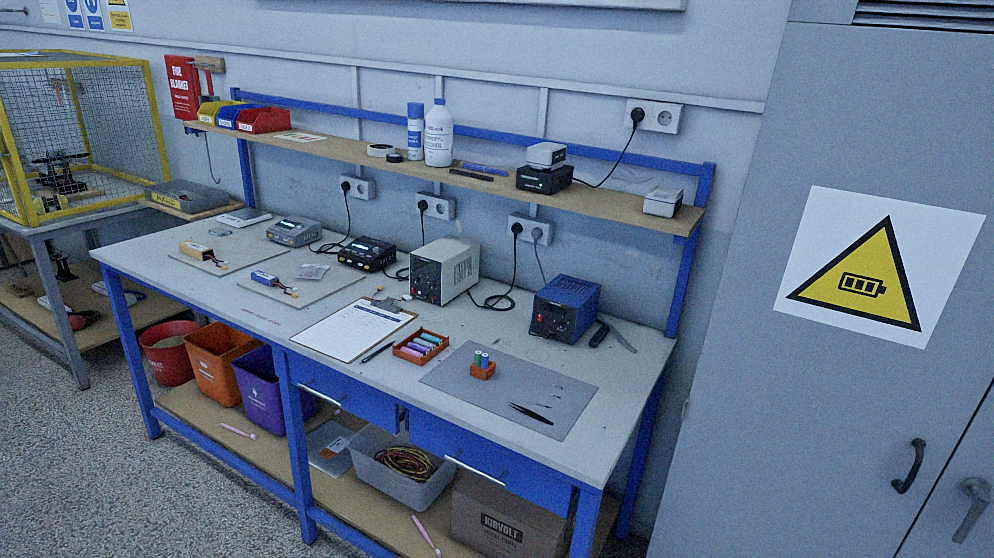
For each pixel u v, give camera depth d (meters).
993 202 0.773
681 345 1.662
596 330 1.631
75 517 1.922
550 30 1.530
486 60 1.662
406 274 1.911
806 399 1.010
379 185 2.064
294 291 1.719
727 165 1.418
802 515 1.095
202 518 1.959
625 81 1.475
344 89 1.988
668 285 1.616
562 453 1.140
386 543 1.698
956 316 0.844
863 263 0.885
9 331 2.980
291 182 2.315
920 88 0.771
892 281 0.873
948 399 0.890
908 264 0.853
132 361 2.124
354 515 1.784
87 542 1.835
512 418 1.231
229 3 2.134
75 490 2.030
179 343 2.683
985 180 0.769
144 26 2.462
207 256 1.878
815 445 1.032
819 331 0.957
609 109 1.524
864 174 0.842
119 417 2.414
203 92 2.408
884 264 0.870
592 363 1.464
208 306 1.620
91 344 2.581
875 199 0.846
